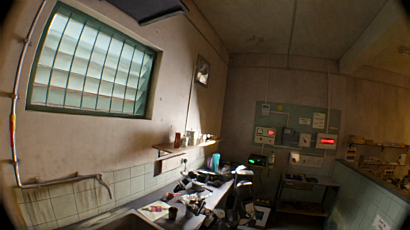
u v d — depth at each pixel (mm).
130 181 944
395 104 1300
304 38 1683
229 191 2299
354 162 1658
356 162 1639
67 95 613
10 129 237
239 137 2580
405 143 1114
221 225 1790
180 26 1298
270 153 2197
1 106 214
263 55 2494
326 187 1822
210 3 1417
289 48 2067
